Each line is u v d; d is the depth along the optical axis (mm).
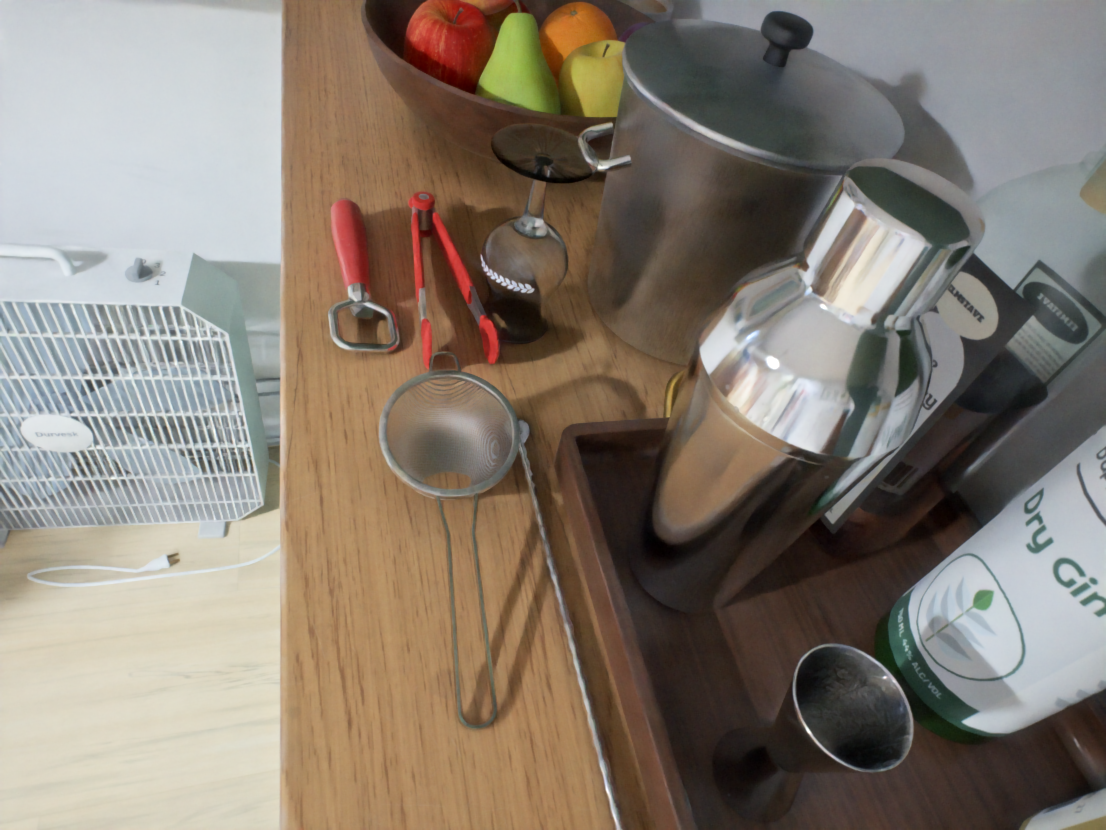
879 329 226
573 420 437
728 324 250
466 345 461
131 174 985
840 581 389
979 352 289
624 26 669
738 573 318
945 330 302
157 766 1045
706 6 739
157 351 1227
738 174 370
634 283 453
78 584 1185
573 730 317
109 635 1149
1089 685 280
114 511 1271
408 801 286
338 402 410
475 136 524
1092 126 377
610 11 672
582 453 406
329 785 284
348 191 543
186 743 1072
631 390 464
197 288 966
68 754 1033
